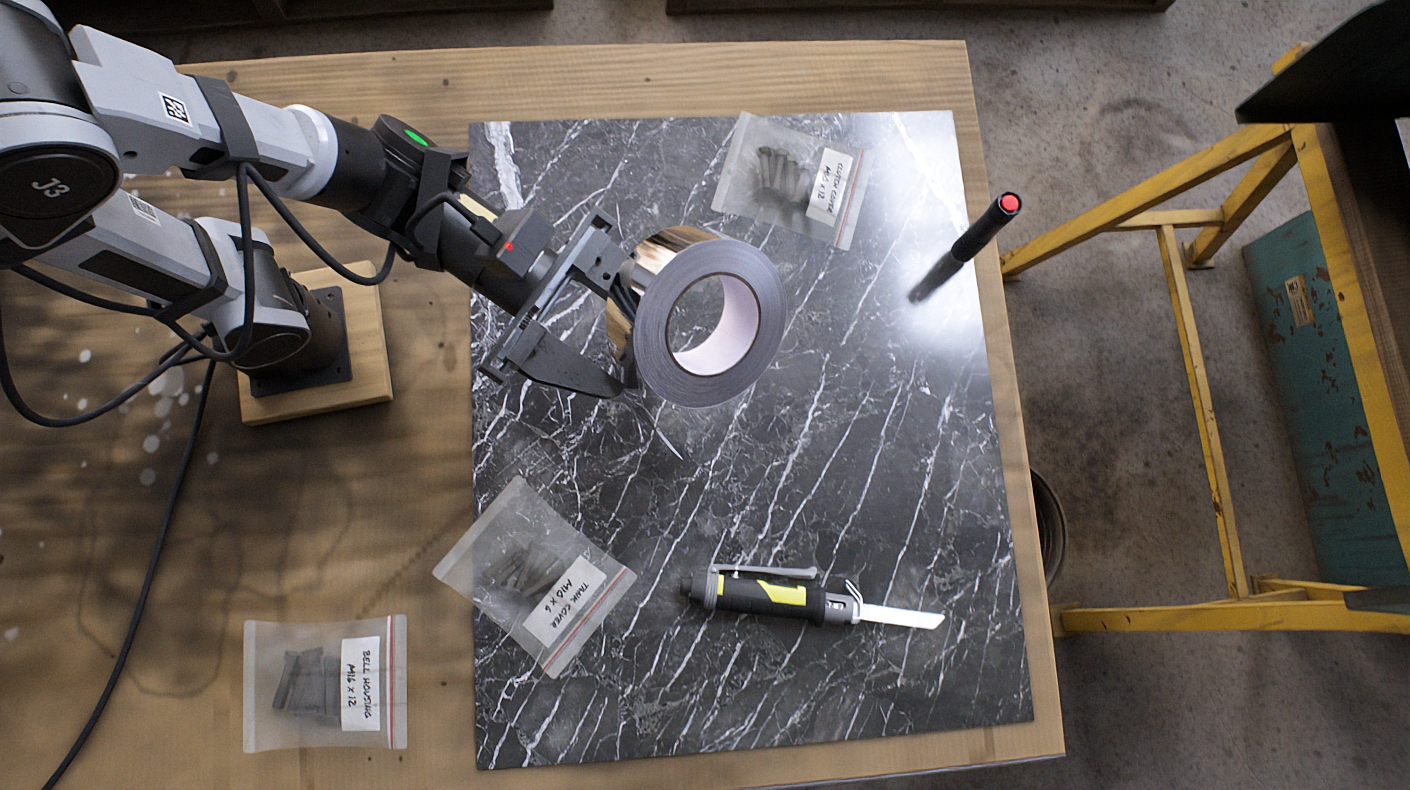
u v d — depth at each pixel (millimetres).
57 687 726
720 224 861
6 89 368
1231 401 1773
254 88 859
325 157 528
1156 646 1651
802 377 833
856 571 797
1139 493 1715
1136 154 1881
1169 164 1883
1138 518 1704
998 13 1933
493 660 757
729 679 768
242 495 773
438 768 737
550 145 866
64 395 779
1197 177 1364
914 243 871
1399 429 1062
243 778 722
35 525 753
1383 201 1101
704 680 766
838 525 805
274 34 1796
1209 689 1640
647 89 889
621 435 808
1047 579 1423
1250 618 1277
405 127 625
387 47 1806
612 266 660
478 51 885
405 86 871
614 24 1856
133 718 725
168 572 753
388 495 783
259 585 758
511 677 755
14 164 366
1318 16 2006
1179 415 1757
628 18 1861
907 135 897
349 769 731
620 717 755
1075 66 1919
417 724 743
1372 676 1669
